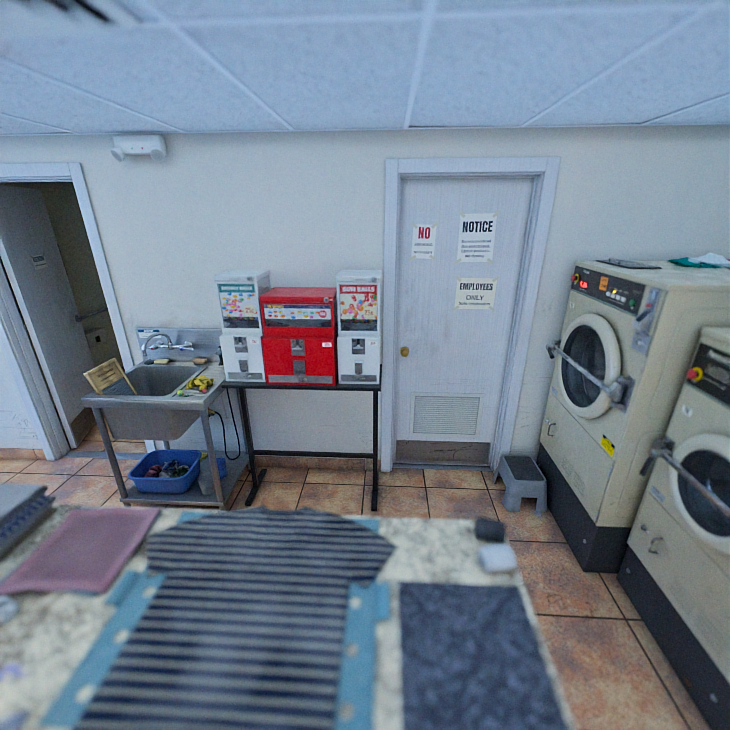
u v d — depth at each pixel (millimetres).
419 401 2698
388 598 972
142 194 2181
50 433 2913
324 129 1984
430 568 1076
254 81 1266
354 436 2743
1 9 757
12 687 809
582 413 1949
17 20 801
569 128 1939
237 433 2696
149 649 871
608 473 1801
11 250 2566
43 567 1068
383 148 2021
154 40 966
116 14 813
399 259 2318
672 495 1536
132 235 2275
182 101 1471
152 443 2851
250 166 2092
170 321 2477
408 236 2263
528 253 2196
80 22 826
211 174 2119
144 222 2242
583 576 2011
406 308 2434
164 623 926
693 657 1496
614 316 1776
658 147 1949
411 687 806
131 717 753
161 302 2430
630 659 1637
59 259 3193
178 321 2474
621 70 1181
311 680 812
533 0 791
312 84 1291
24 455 2979
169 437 2171
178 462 2512
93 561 1086
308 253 2257
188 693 791
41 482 2734
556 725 745
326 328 2035
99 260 2329
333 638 892
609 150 1966
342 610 956
